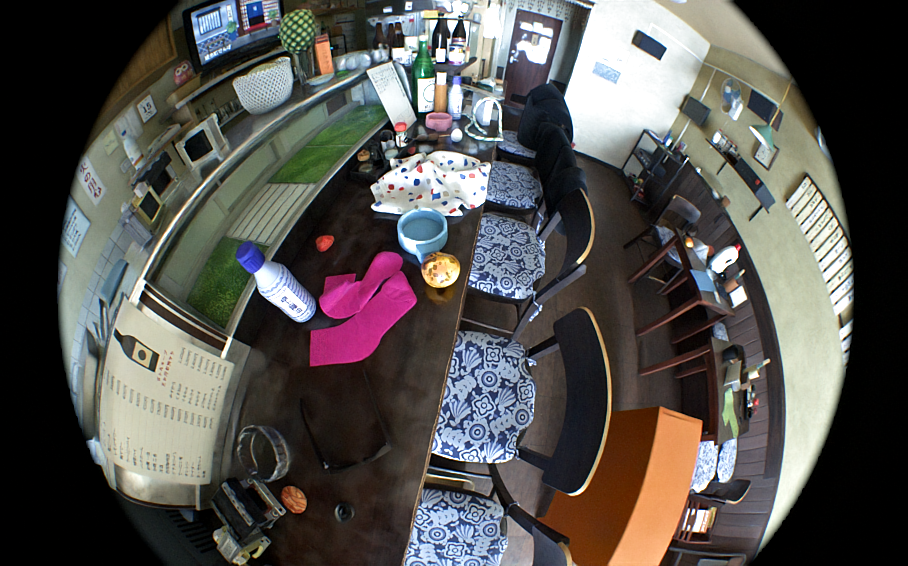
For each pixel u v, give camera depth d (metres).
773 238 0.581
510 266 0.868
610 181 2.553
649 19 0.697
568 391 0.509
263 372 0.351
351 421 0.337
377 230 0.536
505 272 0.850
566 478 0.344
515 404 0.631
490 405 0.627
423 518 0.450
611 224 2.078
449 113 0.873
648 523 0.372
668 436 0.543
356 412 0.346
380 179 0.604
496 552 0.399
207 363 0.250
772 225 0.575
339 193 0.599
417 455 0.322
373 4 1.060
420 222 0.545
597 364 0.433
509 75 2.981
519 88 3.163
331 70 0.490
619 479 0.587
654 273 1.824
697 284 0.910
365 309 0.436
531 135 1.255
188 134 0.191
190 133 0.195
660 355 1.411
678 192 1.836
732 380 0.564
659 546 0.291
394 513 0.266
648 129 1.977
